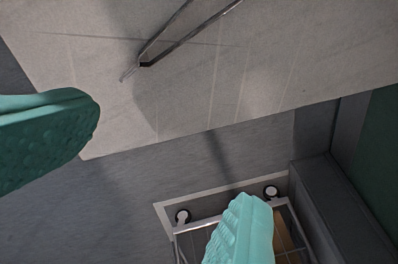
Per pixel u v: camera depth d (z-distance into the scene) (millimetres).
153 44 184
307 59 212
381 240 1298
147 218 1805
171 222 1882
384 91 1093
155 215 1800
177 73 201
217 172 1638
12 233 1665
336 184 1529
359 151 1361
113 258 2046
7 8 157
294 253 1505
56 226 1695
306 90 231
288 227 1836
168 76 201
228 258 65
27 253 1820
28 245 1767
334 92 238
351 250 1289
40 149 79
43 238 1748
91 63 185
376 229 1323
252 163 1641
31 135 73
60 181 1464
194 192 1719
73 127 91
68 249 1872
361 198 1440
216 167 1608
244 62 204
